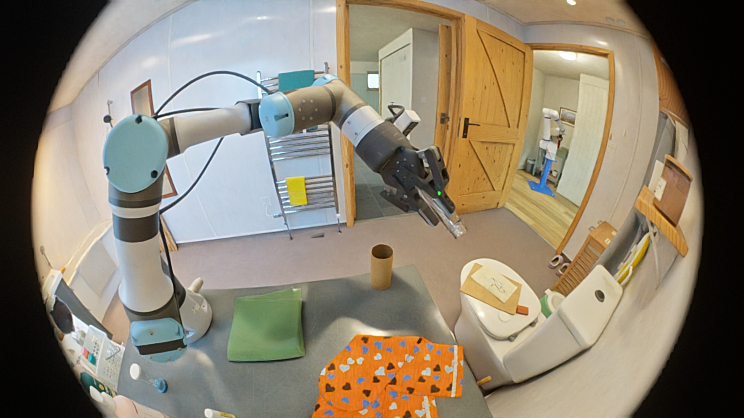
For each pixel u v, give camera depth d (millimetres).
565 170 2404
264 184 1530
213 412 122
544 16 691
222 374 219
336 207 1704
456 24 1112
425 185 270
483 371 667
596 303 270
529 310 629
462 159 1675
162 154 115
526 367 383
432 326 330
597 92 1286
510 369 453
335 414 192
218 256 1542
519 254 1508
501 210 2167
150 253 135
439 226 1928
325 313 362
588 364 138
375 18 1720
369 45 2993
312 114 243
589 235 774
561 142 2710
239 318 322
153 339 117
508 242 1662
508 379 462
